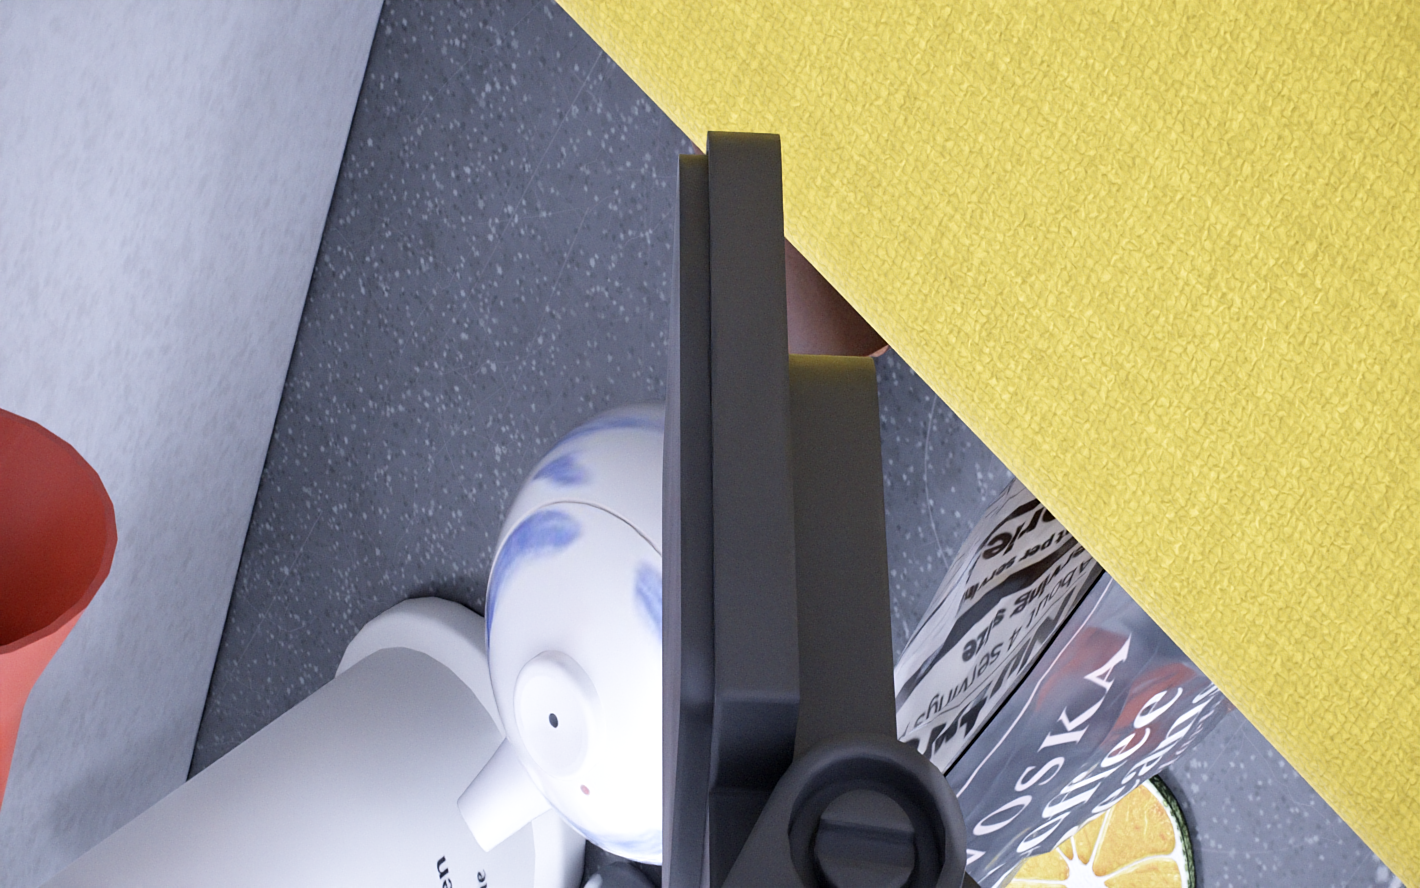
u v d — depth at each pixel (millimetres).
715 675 145
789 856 141
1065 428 211
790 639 146
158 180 562
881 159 215
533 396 612
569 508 530
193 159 570
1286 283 195
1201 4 193
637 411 543
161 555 652
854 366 169
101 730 673
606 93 573
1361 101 187
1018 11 203
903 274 217
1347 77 188
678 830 155
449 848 604
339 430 656
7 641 473
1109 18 198
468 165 605
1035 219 207
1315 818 512
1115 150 201
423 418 636
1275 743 208
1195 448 204
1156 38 196
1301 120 191
